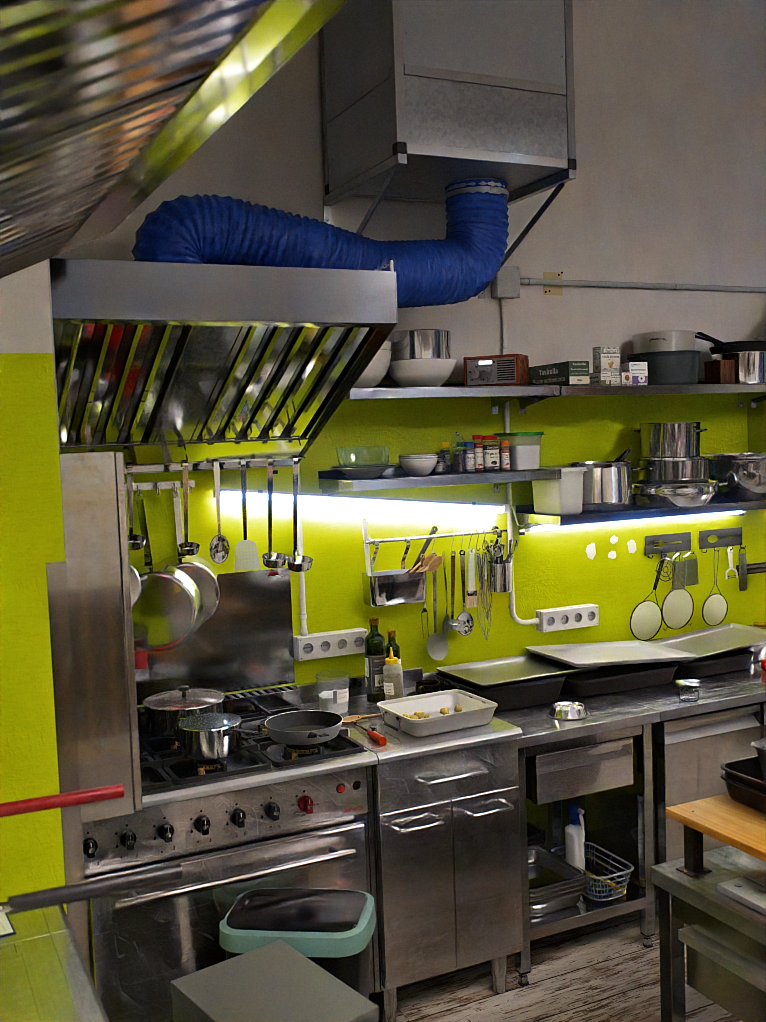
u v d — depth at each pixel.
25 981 1.827
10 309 2.132
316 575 3.716
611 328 4.221
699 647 4.210
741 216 4.490
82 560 2.238
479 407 3.972
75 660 2.242
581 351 4.163
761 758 2.343
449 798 3.205
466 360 3.801
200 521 3.523
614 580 4.291
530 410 4.073
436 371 3.593
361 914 2.700
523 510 4.076
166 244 2.932
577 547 4.202
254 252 3.052
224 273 2.597
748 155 4.490
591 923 3.862
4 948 1.960
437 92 3.168
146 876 1.466
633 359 4.114
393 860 3.131
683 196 4.347
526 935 3.431
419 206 3.820
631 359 4.104
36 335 2.156
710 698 3.746
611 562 4.280
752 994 2.091
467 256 3.419
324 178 3.655
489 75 3.241
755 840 2.124
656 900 4.030
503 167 3.351
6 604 2.157
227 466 3.460
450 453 3.928
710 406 4.467
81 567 2.238
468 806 3.236
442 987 3.454
